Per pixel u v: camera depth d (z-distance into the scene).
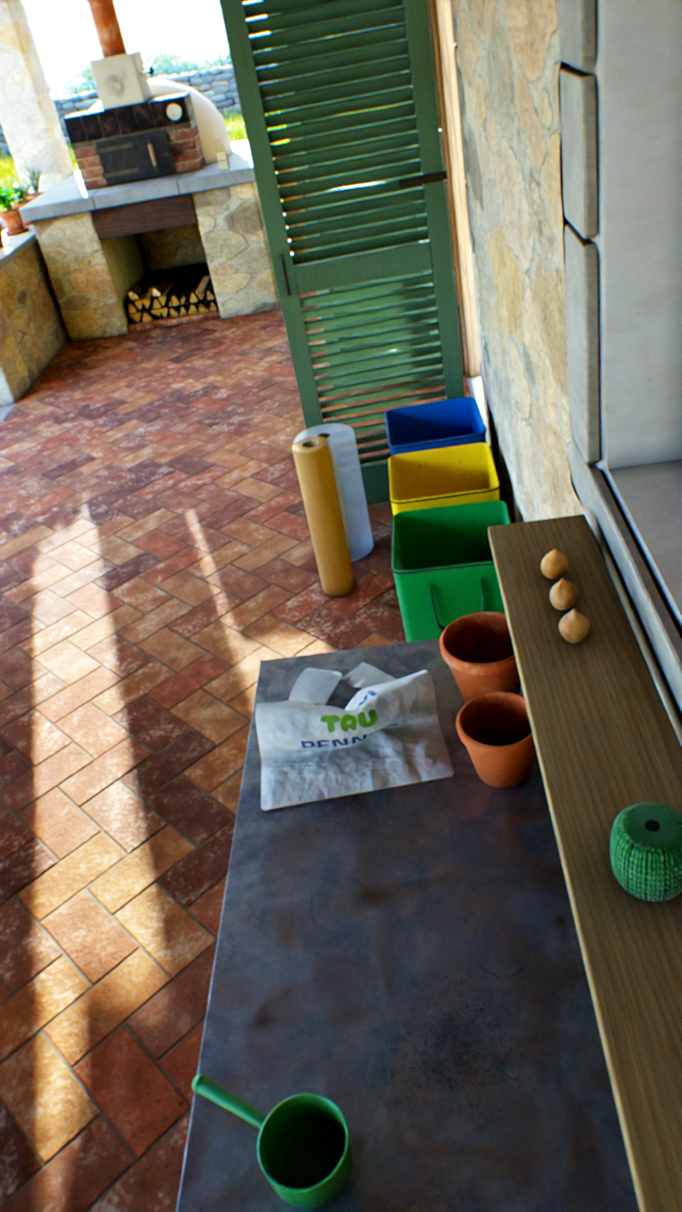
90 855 2.519
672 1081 0.729
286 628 3.267
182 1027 2.045
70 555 4.001
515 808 1.273
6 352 5.814
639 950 0.826
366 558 3.575
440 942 1.118
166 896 2.358
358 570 3.514
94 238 6.393
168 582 3.670
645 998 0.789
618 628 1.211
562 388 1.628
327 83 3.025
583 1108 0.933
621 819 0.862
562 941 1.092
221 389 5.441
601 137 1.205
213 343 6.228
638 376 1.389
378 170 3.165
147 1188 1.777
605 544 1.415
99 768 2.809
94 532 4.148
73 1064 2.016
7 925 2.364
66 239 6.397
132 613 3.522
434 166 3.174
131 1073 1.976
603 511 1.396
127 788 2.718
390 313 3.467
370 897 1.189
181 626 3.389
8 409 5.781
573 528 1.436
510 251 2.128
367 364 3.568
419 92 3.043
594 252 1.289
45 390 5.979
